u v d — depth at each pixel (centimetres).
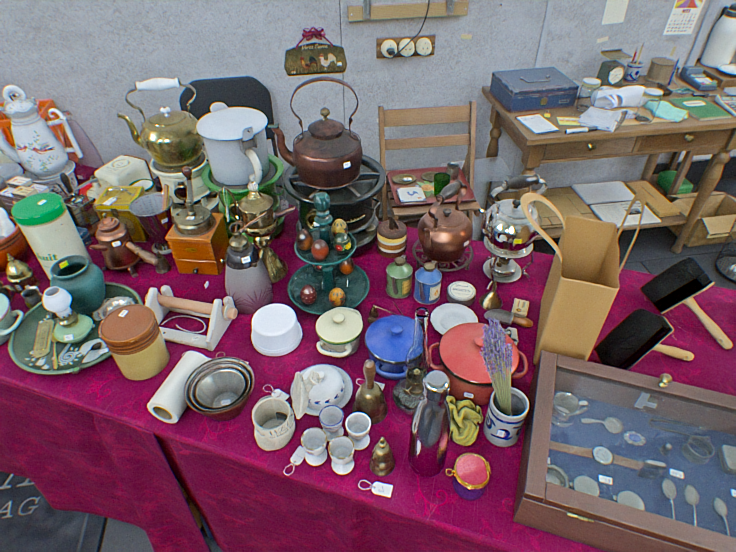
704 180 239.2
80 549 159.0
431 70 234.5
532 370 115.3
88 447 129.0
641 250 268.8
